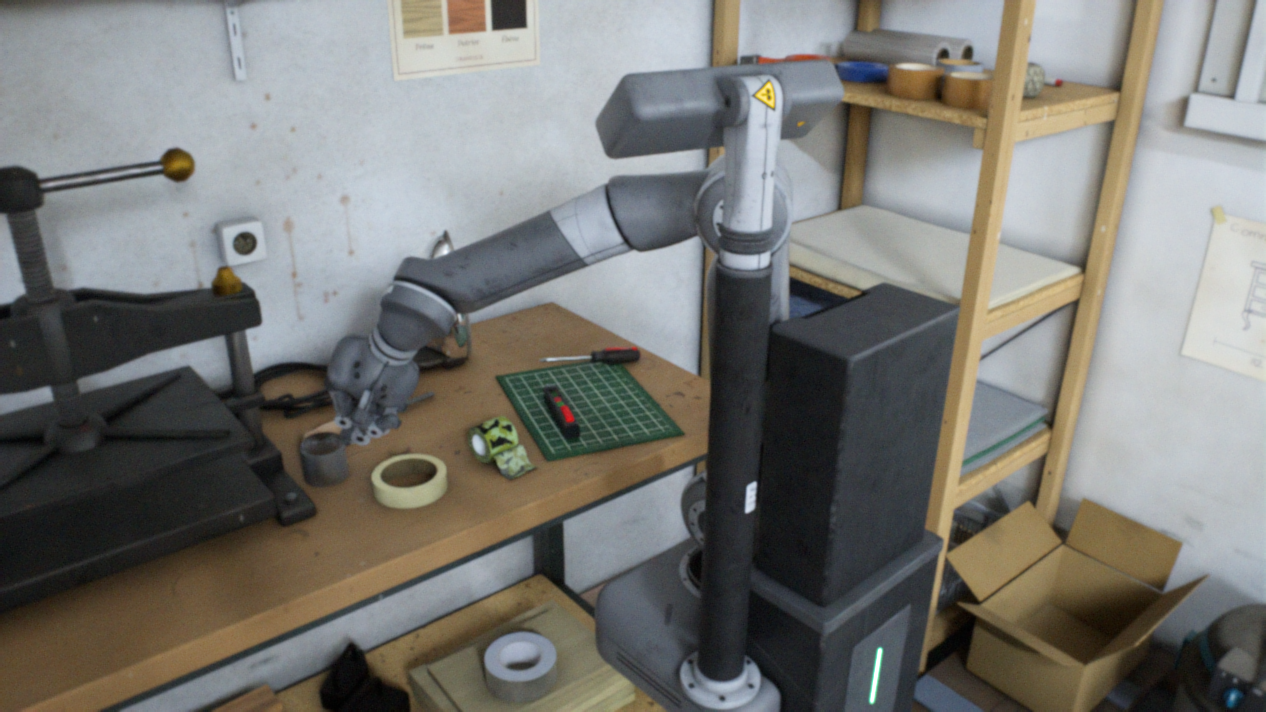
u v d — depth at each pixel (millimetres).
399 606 2039
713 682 1054
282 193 1592
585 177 1980
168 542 1171
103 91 1372
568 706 1767
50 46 1311
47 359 1117
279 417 1540
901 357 961
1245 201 1793
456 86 1729
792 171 2374
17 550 1127
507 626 1956
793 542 1025
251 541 1237
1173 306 1953
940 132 2276
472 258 1098
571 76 1877
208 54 1447
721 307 884
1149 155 1912
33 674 1010
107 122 1389
